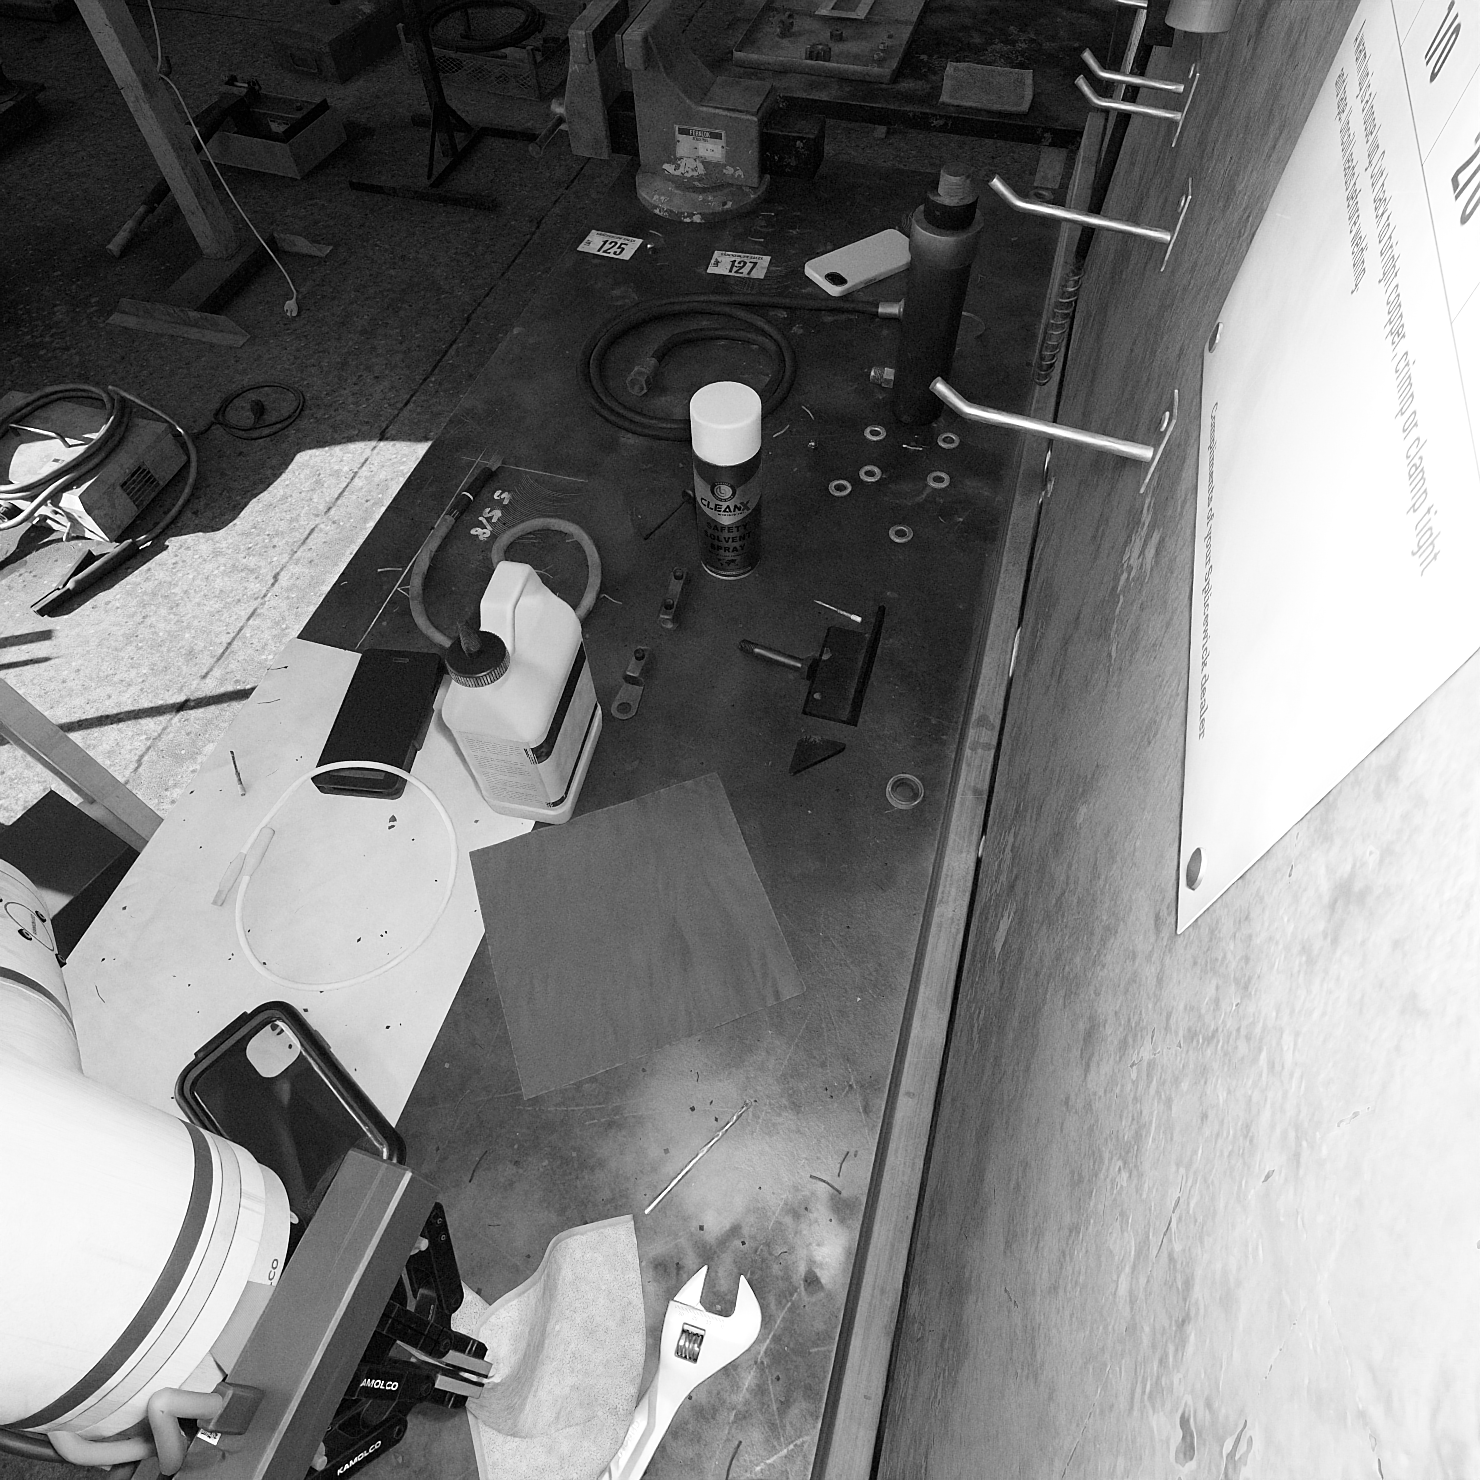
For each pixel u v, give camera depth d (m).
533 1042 0.688
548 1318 0.575
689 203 1.275
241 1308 0.332
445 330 2.587
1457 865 0.117
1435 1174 0.108
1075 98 1.477
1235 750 0.197
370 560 0.953
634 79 1.200
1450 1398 0.097
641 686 0.857
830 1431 0.496
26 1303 0.281
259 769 0.819
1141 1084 0.213
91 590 2.089
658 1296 0.601
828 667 0.862
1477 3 0.166
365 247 2.817
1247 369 0.258
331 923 0.741
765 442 1.039
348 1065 0.682
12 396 2.242
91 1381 0.300
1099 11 1.648
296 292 2.696
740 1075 0.674
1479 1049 0.106
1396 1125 0.117
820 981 0.710
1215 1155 0.166
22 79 3.459
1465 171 0.155
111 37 2.237
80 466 2.090
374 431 2.364
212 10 3.763
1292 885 0.161
